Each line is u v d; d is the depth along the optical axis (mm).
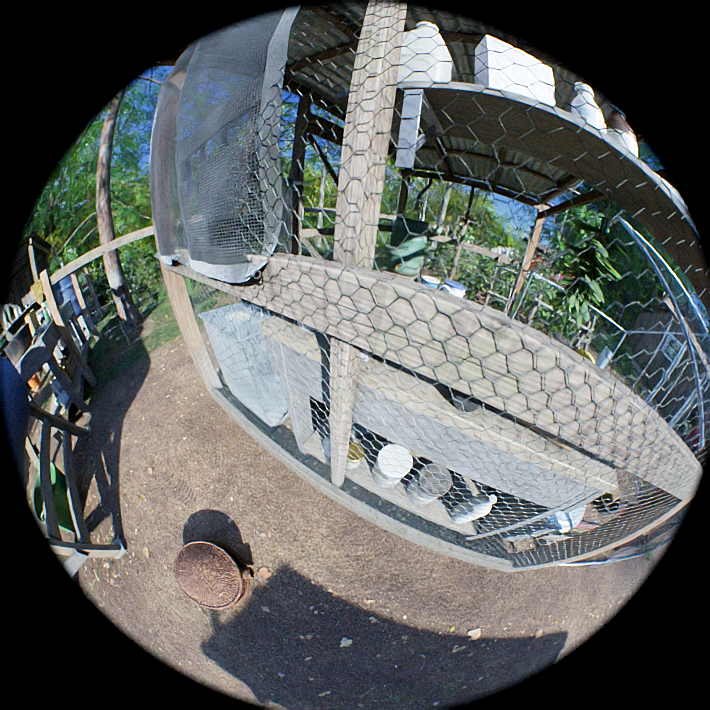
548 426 160
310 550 647
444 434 382
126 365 1251
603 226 126
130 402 987
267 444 875
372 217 216
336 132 950
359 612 431
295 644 258
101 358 1218
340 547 675
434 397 375
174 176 280
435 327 186
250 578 481
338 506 831
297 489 867
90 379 870
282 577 522
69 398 555
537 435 308
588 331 1545
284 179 831
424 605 446
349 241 221
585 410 128
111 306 1597
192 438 951
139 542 367
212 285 378
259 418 1107
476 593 453
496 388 178
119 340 1515
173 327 1827
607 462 226
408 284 194
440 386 400
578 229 2035
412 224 2086
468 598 440
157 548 403
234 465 899
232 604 319
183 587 279
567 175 688
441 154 1306
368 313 217
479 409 358
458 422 346
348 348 319
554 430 159
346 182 180
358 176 170
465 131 173
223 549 499
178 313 754
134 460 698
